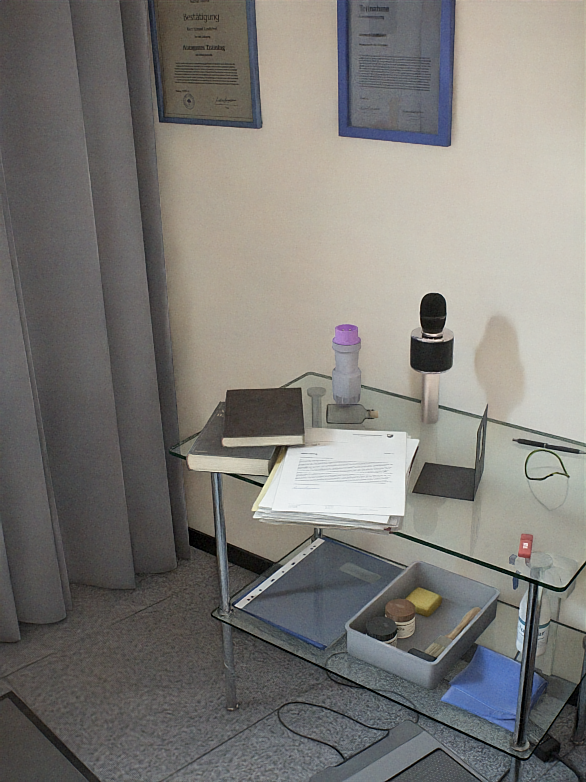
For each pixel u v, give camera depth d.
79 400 2.212
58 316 2.132
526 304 1.779
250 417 1.761
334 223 1.983
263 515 1.516
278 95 1.958
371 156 1.874
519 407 1.864
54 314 2.133
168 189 2.240
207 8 1.977
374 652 1.760
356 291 2.009
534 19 1.587
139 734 1.976
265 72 1.958
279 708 2.034
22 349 2.031
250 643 2.243
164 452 2.376
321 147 1.938
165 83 2.122
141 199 2.176
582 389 1.768
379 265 1.951
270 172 2.039
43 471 2.158
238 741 1.952
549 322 1.763
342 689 2.089
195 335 2.353
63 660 2.200
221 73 2.016
